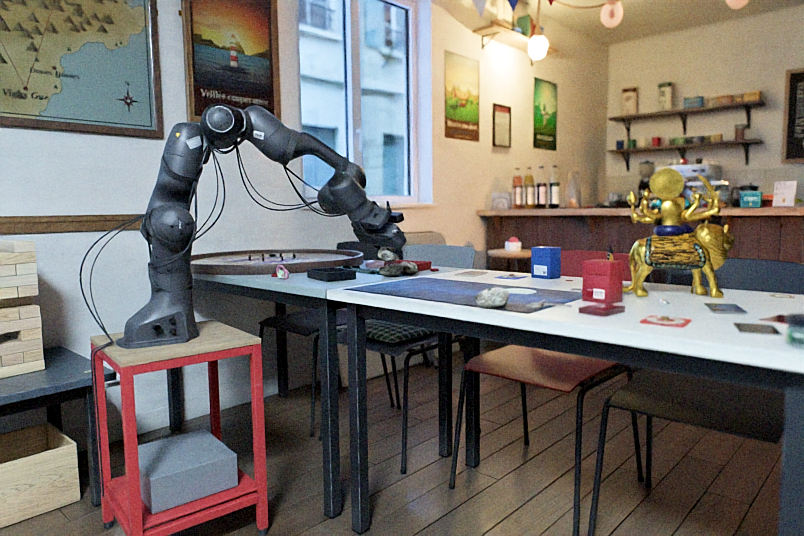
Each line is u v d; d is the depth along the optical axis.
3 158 2.064
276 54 2.864
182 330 1.621
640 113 5.642
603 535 1.680
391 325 2.289
